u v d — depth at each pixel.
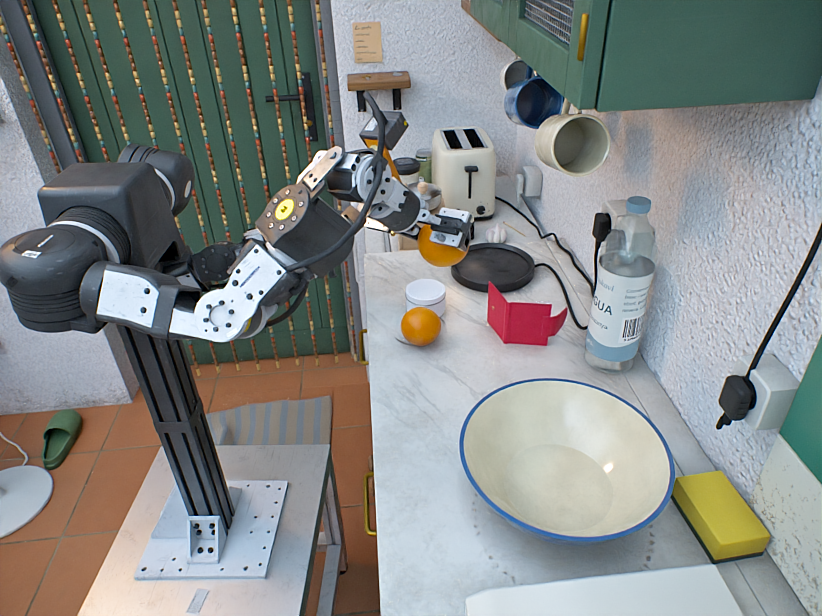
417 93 1.713
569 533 0.744
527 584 0.652
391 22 1.603
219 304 0.656
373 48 1.632
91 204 0.769
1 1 1.599
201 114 1.712
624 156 1.073
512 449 0.858
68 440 2.031
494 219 1.605
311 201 0.649
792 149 0.652
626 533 0.667
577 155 0.867
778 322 0.656
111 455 2.019
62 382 2.144
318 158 0.681
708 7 0.550
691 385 0.902
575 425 0.873
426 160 1.710
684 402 0.926
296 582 1.125
